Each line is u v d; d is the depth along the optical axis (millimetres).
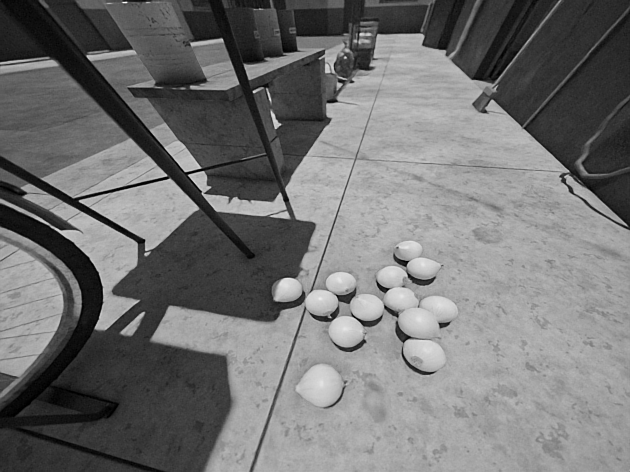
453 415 385
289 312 526
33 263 652
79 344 436
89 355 467
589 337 472
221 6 353
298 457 352
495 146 1160
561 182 903
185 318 521
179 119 735
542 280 575
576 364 436
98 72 498
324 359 452
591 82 959
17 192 318
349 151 1154
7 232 319
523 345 463
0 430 383
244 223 761
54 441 374
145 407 402
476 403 396
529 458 346
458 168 1003
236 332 495
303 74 1252
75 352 433
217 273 612
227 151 838
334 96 1815
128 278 607
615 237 678
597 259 619
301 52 1132
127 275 614
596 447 353
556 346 461
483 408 391
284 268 620
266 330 497
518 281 574
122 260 653
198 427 380
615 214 754
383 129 1370
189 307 541
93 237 727
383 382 422
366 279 588
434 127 1376
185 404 404
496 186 892
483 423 376
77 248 401
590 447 353
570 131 1009
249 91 473
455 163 1037
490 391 408
